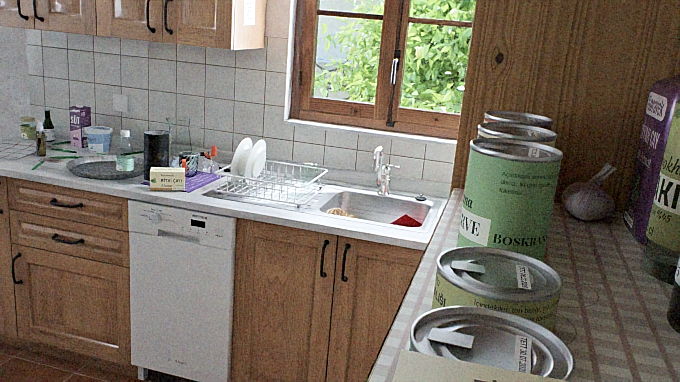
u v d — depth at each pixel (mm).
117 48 2921
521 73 745
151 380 2682
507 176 486
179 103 2899
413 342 322
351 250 2193
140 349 2547
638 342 430
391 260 2159
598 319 460
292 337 2353
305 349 2356
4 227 2628
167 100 2913
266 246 2292
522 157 478
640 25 696
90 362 2761
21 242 2621
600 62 717
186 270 2386
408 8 2554
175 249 2377
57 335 2692
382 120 2713
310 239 2229
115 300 2562
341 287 2240
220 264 2336
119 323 2577
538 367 316
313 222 2179
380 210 2572
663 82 644
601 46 713
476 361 317
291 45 2715
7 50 3102
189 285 2400
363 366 2296
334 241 2203
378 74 2656
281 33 2675
